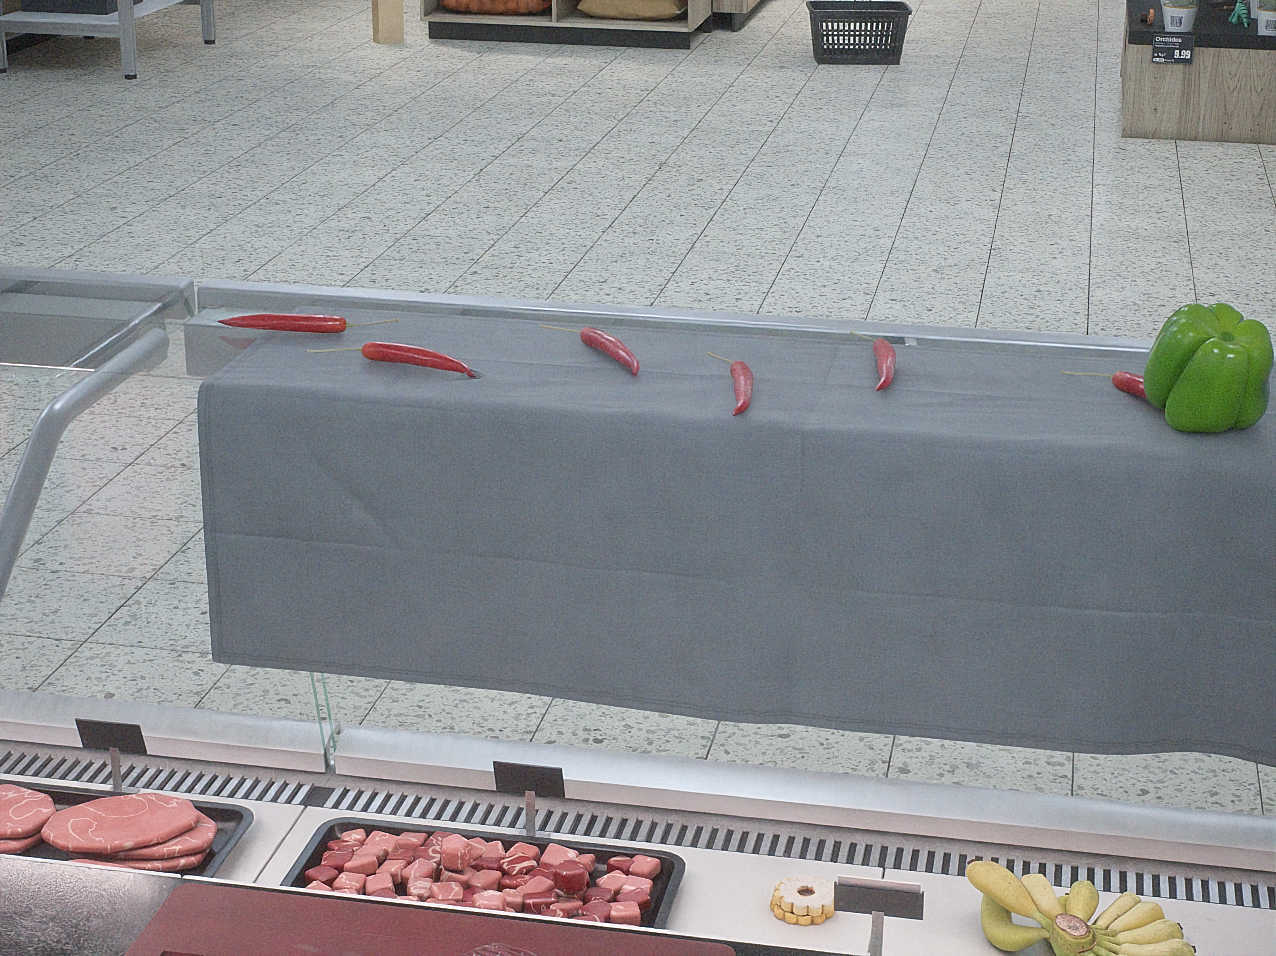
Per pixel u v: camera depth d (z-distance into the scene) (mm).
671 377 1686
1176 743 1606
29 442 1645
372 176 7621
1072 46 10210
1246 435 1574
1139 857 2251
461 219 7068
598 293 6281
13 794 2289
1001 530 1568
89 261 6554
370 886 2140
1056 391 1664
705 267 6552
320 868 2166
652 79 9351
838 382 1678
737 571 1616
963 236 6921
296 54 9835
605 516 1623
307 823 2295
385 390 1647
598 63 9692
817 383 1676
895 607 1605
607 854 2208
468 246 6754
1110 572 1560
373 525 1664
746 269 6535
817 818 2305
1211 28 8427
